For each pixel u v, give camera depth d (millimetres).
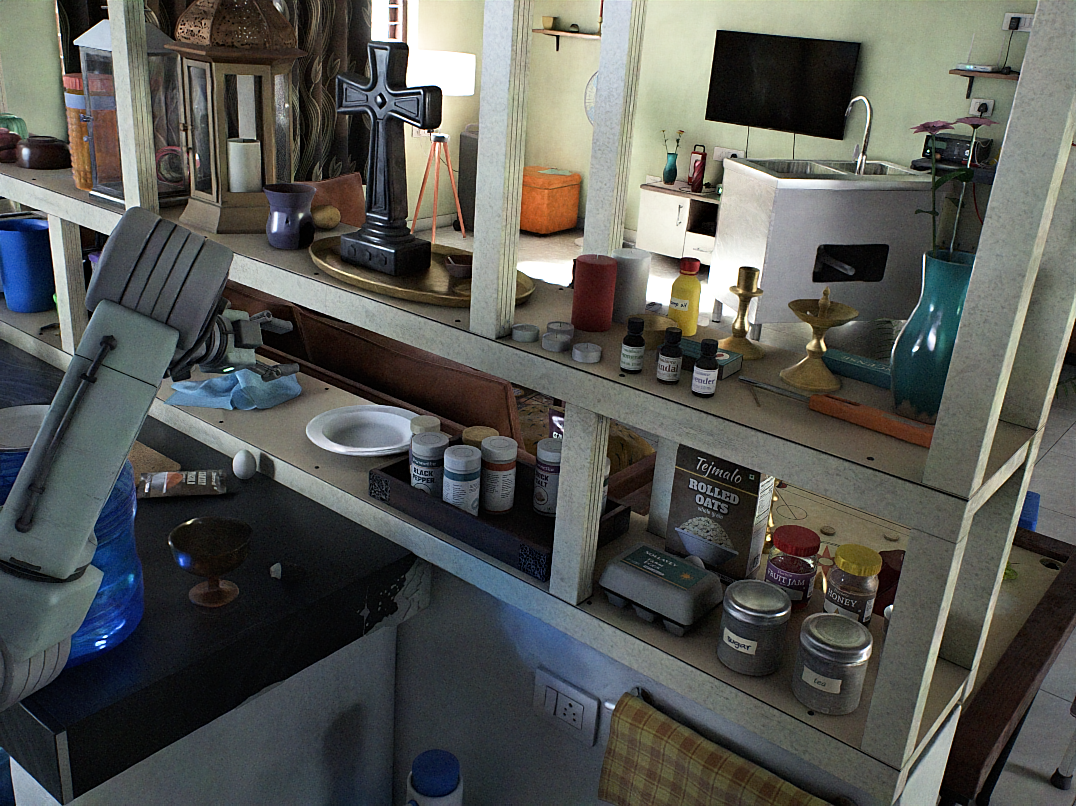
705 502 1537
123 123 1887
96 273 848
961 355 1042
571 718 1583
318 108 6148
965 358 1040
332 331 2537
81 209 2059
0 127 2537
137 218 866
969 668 1400
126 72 1840
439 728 1817
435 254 1842
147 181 1921
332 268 1650
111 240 848
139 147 1891
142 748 1349
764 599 1344
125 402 872
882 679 1192
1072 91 924
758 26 6497
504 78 1315
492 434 1771
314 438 1858
